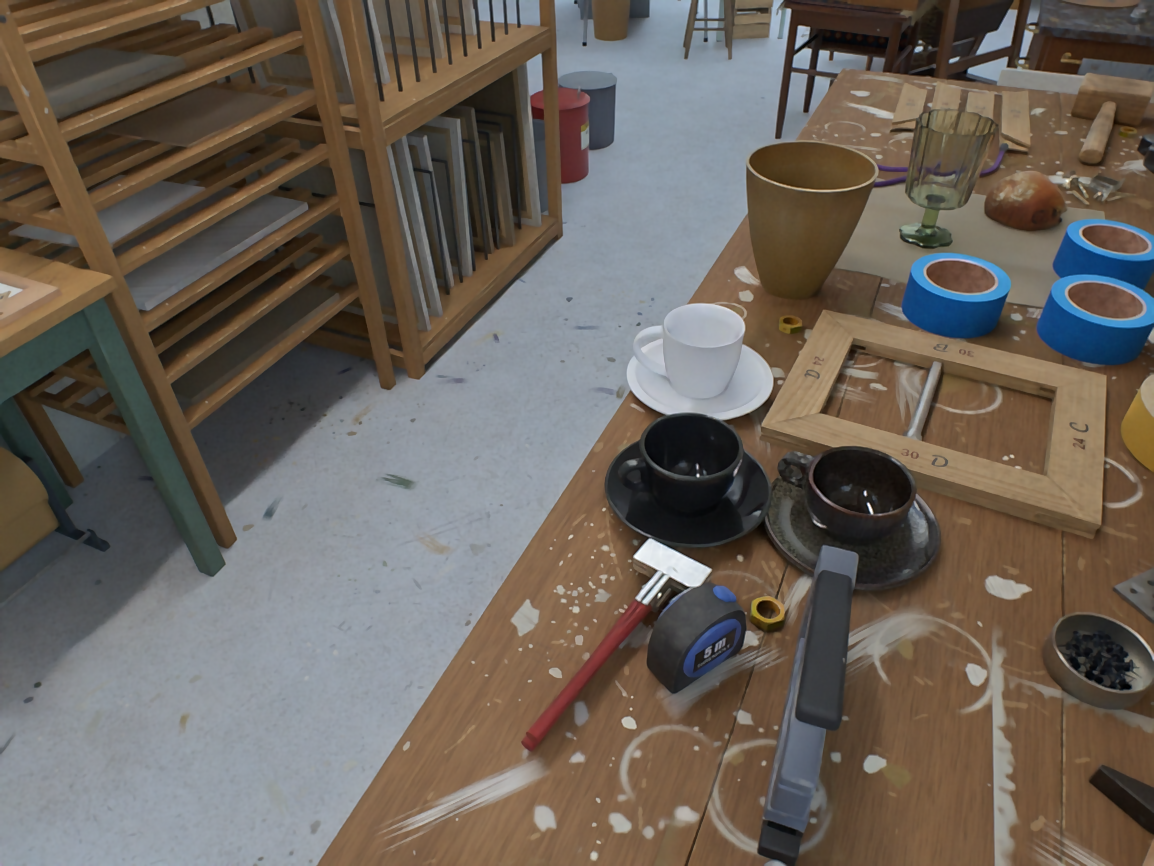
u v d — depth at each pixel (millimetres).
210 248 1755
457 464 2090
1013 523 709
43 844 1372
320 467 2091
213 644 1680
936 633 623
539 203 2863
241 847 1365
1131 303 903
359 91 1840
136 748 1505
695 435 736
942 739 557
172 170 1522
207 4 1497
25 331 1253
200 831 1386
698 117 4002
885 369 886
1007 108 1457
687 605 567
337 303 2085
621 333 2541
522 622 639
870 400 845
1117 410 825
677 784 537
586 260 2906
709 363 799
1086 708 572
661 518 708
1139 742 552
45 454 1991
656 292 2727
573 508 734
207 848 1364
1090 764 541
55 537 1920
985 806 521
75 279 1363
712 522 703
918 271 946
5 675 1630
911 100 1496
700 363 800
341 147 1879
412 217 2232
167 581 1811
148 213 1639
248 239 1790
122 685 1609
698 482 664
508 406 2270
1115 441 789
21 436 1834
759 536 704
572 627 635
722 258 1084
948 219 1153
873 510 703
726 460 719
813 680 447
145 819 1403
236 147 1918
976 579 663
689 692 589
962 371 866
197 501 1793
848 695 584
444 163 2460
